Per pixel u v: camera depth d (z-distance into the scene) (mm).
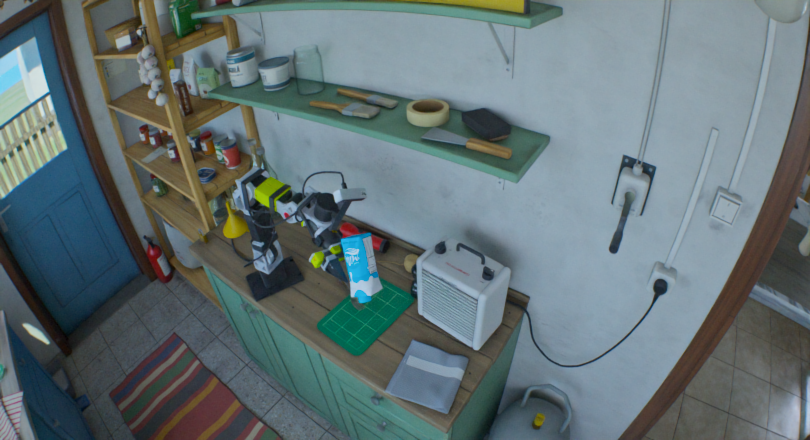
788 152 523
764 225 634
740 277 730
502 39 844
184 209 2093
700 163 698
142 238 2402
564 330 1215
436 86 1027
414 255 1350
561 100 843
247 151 1797
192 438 1711
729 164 650
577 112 834
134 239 2335
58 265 1998
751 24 466
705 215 745
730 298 772
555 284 1143
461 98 1004
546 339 1286
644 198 785
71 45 1516
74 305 2166
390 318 1220
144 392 1890
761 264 685
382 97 1080
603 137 826
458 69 960
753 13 450
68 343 2097
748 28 476
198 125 1430
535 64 832
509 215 1117
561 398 1400
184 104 1391
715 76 582
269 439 1732
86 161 1995
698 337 887
